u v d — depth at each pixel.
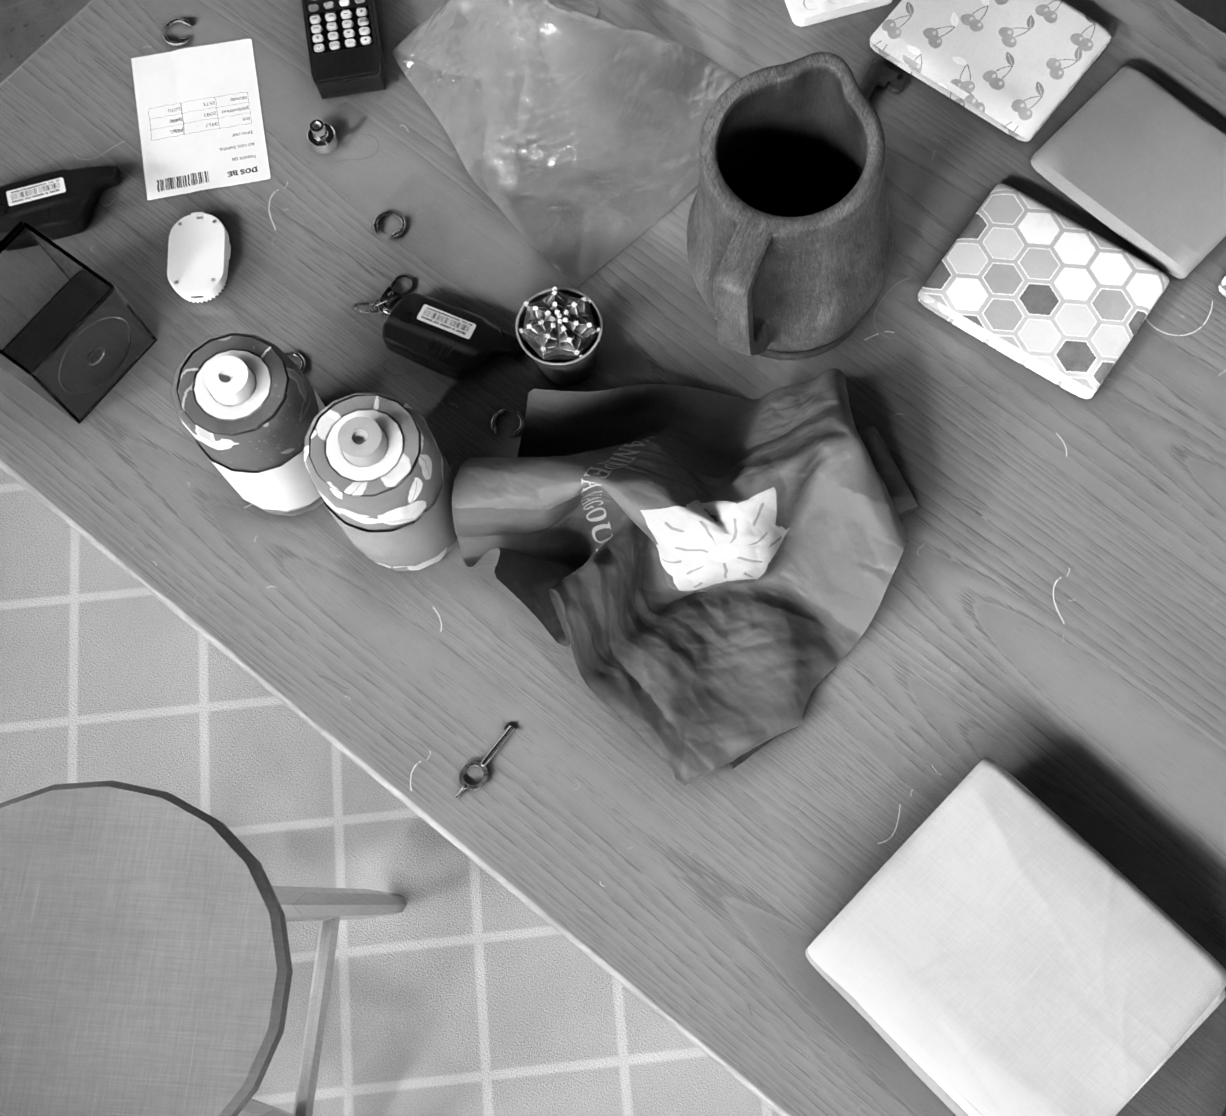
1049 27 1.174
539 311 1.055
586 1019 1.726
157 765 1.798
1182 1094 0.983
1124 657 1.059
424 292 1.127
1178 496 1.090
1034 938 0.965
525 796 1.030
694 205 1.042
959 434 1.101
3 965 1.267
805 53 1.183
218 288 1.117
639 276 1.132
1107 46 1.187
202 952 1.271
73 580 1.857
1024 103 1.158
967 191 1.153
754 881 1.016
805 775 1.035
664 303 1.126
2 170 1.151
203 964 1.269
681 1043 1.720
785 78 0.974
